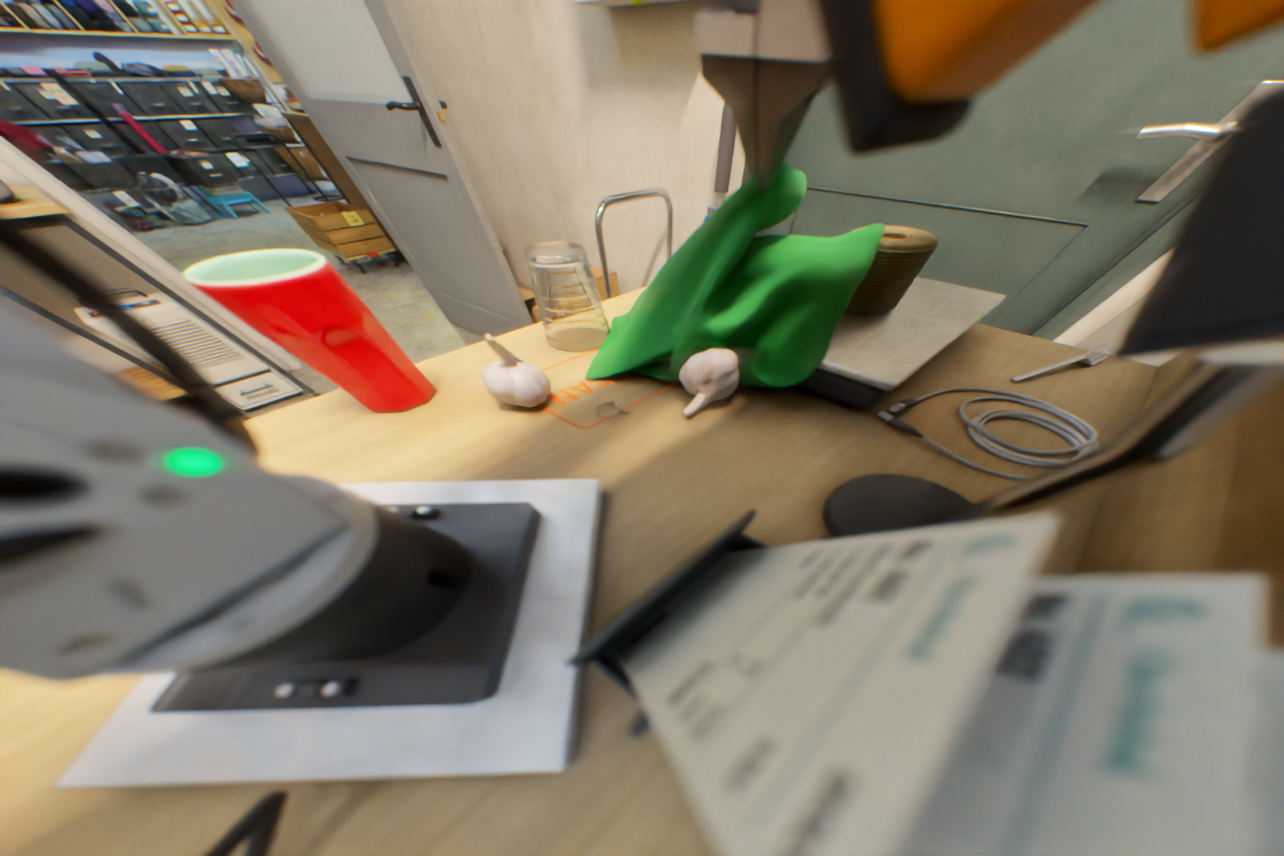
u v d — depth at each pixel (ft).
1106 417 0.959
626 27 2.837
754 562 0.506
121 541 0.217
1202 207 0.217
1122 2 1.791
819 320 0.812
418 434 0.900
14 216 3.043
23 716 0.506
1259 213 0.208
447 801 0.450
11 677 0.538
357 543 0.346
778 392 1.026
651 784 0.462
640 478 0.807
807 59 0.461
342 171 7.769
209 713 0.464
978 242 2.781
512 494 0.706
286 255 0.707
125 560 0.224
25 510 0.183
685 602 0.544
